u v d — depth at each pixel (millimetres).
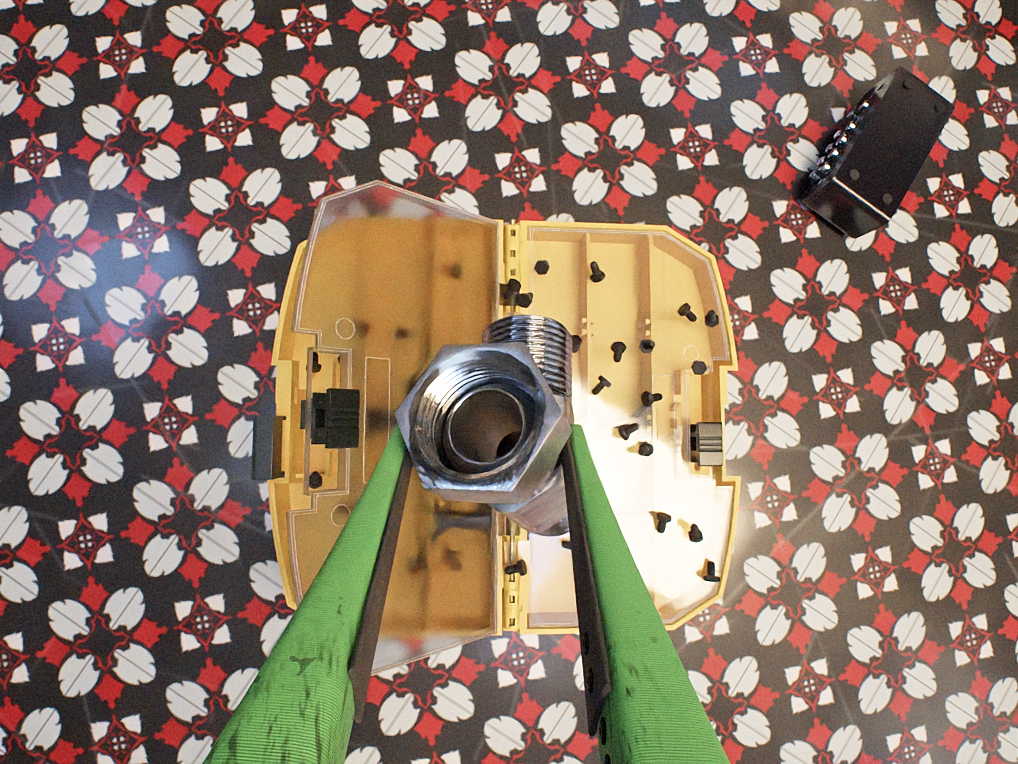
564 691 417
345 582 93
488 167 444
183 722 395
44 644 392
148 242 420
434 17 451
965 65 485
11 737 385
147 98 428
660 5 467
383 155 439
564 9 460
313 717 74
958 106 481
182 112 429
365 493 113
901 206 469
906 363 458
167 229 422
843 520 444
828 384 452
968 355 463
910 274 465
